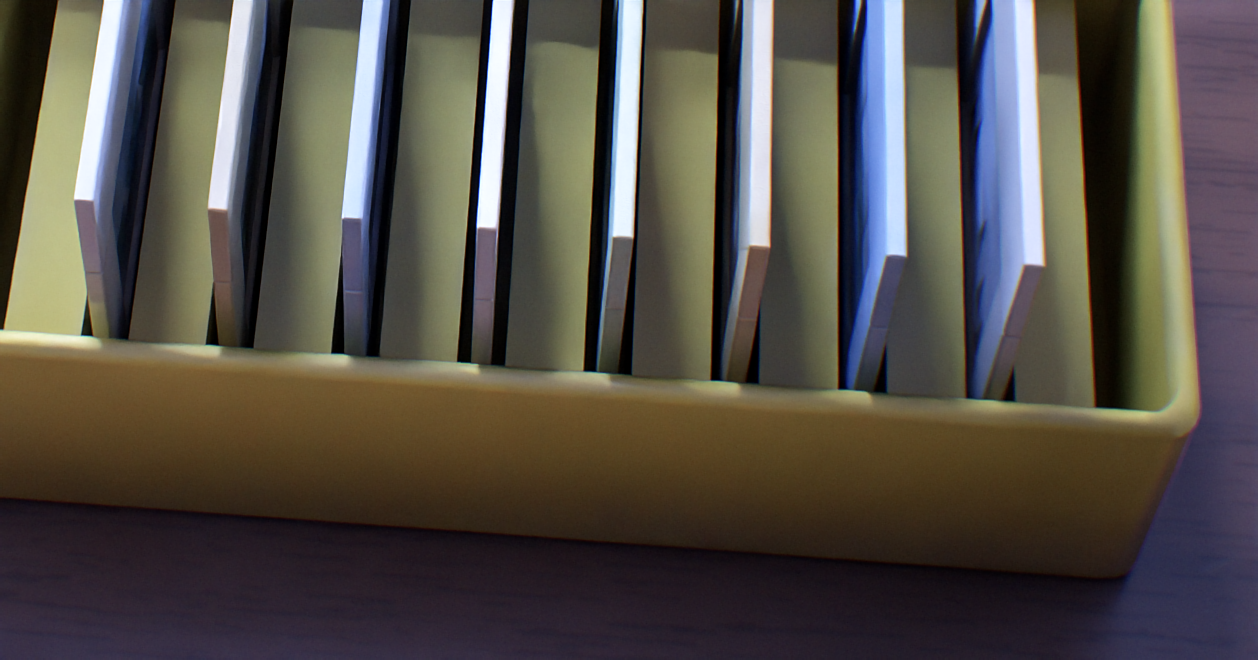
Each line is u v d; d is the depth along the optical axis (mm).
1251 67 391
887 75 326
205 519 358
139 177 362
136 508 359
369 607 352
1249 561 354
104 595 353
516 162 381
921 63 360
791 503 344
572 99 358
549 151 354
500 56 327
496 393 330
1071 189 351
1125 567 350
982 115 354
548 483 345
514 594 353
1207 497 359
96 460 349
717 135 379
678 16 364
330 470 347
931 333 341
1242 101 388
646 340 341
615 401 329
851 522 346
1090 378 338
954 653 349
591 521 351
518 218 349
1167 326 333
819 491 341
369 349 351
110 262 335
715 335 359
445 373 330
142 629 351
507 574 354
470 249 374
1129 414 326
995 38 342
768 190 318
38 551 356
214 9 365
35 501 360
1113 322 361
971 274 355
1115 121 368
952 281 344
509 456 341
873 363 331
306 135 356
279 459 345
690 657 349
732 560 355
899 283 318
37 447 348
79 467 351
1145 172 348
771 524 348
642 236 348
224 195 319
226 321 335
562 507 349
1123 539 344
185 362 331
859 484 339
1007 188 327
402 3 379
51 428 344
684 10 365
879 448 332
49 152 355
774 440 333
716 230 369
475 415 334
